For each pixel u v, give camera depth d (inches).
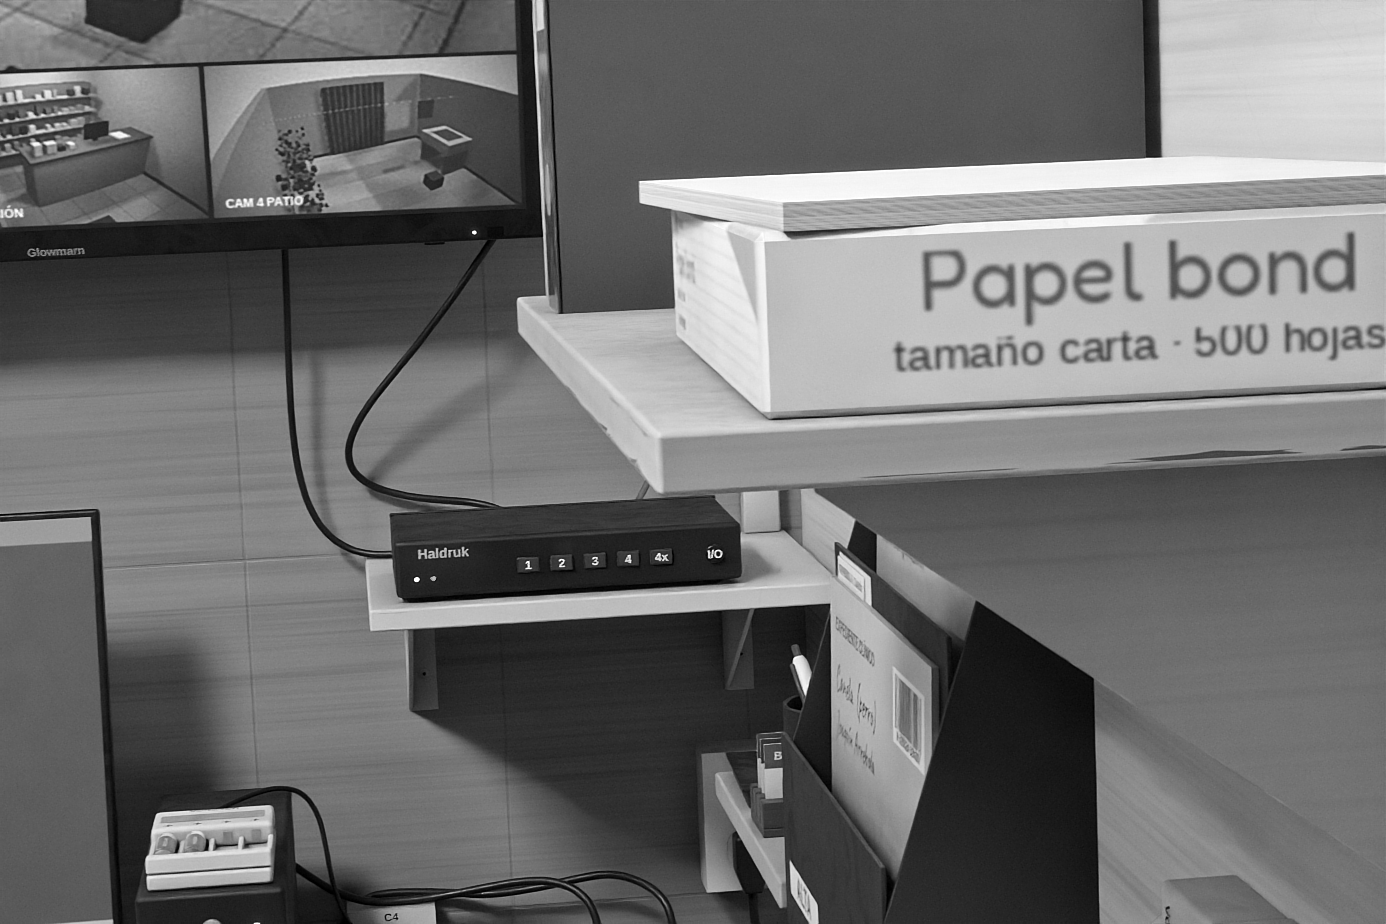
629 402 33.76
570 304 48.55
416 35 82.97
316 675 90.68
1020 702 56.21
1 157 82.56
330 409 89.73
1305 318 31.57
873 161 48.90
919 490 34.11
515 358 90.26
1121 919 55.30
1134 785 53.82
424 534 81.55
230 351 89.13
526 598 80.89
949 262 31.14
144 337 88.75
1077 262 31.26
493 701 91.49
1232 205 31.67
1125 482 34.41
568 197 48.33
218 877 76.13
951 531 34.22
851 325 31.12
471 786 91.73
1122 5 49.11
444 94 83.64
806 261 31.00
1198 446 31.28
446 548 80.59
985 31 48.87
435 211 84.73
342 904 86.57
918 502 34.12
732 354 33.99
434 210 84.72
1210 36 46.64
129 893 90.77
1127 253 31.30
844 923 61.07
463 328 89.94
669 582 82.60
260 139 83.36
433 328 87.07
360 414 88.09
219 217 83.95
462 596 81.66
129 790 90.38
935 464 30.94
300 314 89.26
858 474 30.85
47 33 81.59
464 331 89.95
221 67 82.54
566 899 92.56
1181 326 31.45
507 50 83.46
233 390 89.28
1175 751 50.96
